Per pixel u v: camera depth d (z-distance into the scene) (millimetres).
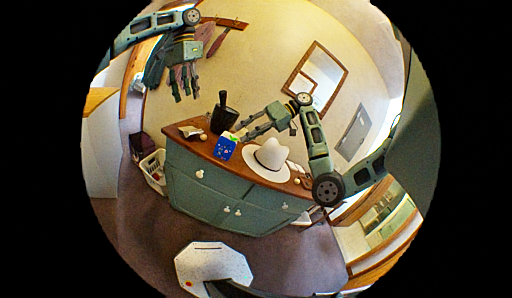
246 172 397
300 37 448
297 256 644
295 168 692
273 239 813
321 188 226
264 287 240
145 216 310
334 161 885
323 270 408
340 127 743
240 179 410
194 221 615
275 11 324
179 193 473
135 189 385
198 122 523
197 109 664
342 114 696
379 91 548
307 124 292
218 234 633
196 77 209
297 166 752
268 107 330
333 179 208
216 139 484
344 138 768
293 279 337
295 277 361
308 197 457
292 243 819
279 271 437
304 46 484
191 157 365
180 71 445
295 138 777
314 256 651
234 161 416
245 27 406
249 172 407
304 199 461
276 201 478
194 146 345
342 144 793
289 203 492
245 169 410
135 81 987
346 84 585
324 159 243
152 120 654
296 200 484
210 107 666
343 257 564
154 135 719
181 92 595
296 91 627
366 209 1141
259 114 337
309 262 560
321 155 255
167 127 320
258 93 643
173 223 467
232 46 487
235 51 507
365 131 739
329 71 537
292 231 1002
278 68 571
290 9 296
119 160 334
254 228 636
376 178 123
